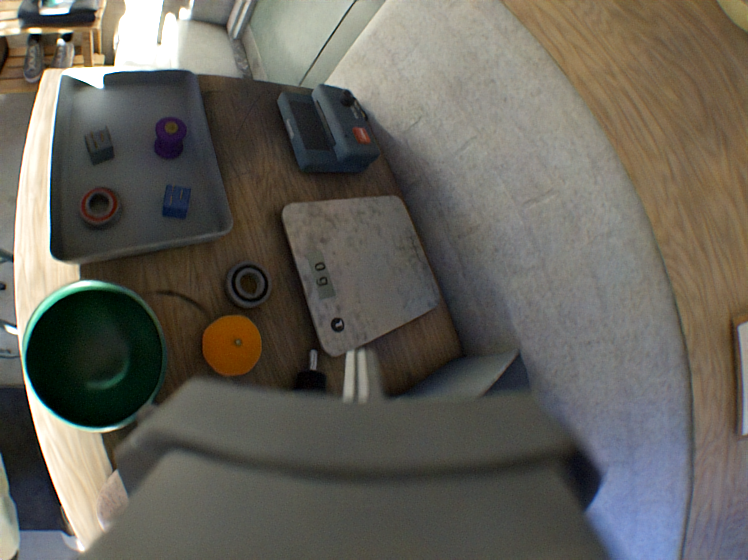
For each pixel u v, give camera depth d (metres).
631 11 0.183
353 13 0.671
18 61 0.869
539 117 0.331
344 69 0.657
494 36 0.361
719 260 0.139
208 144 0.346
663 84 0.177
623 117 0.227
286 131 0.464
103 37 1.119
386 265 0.414
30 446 0.459
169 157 0.333
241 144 0.408
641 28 0.180
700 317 0.153
